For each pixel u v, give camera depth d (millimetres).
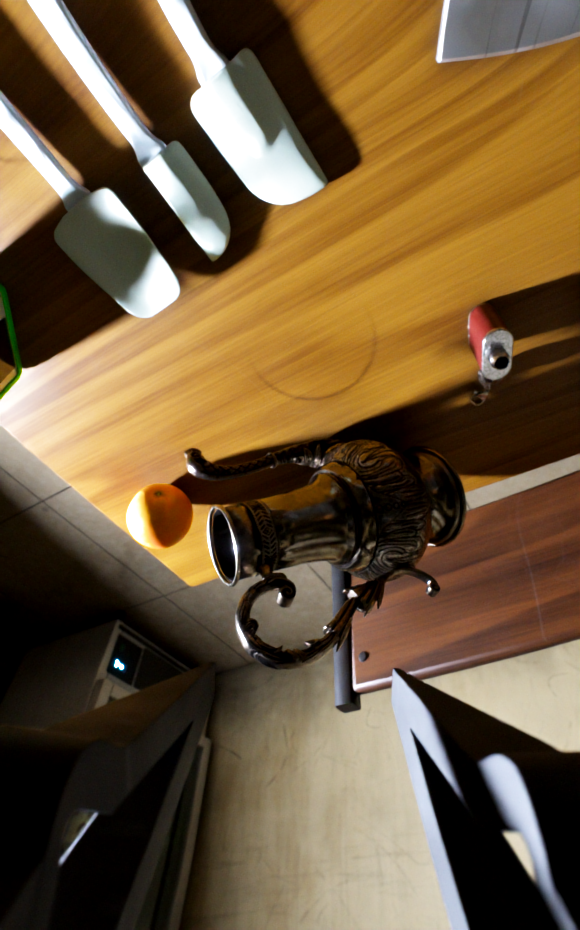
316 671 2018
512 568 508
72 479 516
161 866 1716
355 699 517
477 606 502
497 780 76
